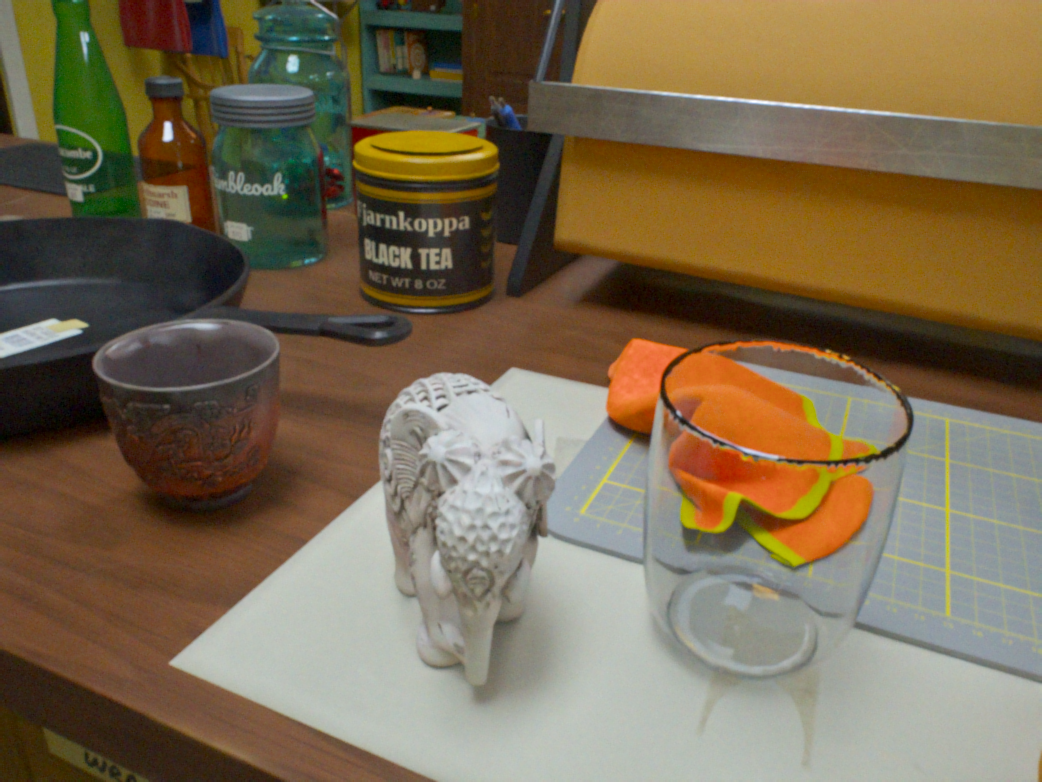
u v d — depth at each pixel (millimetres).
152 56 2943
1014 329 504
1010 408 500
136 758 291
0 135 1129
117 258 618
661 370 469
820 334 594
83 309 574
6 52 2466
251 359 396
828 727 281
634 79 550
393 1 3969
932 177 493
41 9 2548
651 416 419
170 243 612
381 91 4156
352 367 519
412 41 3955
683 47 539
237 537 363
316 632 313
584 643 312
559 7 562
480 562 253
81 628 311
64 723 304
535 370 525
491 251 616
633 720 281
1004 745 277
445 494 258
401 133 621
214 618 318
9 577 335
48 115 2641
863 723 283
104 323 554
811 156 507
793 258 543
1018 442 455
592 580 345
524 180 733
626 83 552
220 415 343
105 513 375
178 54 3042
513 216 749
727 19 536
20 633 307
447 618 292
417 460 281
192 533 364
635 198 573
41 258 610
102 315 566
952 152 475
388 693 288
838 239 528
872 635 322
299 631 313
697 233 563
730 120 519
